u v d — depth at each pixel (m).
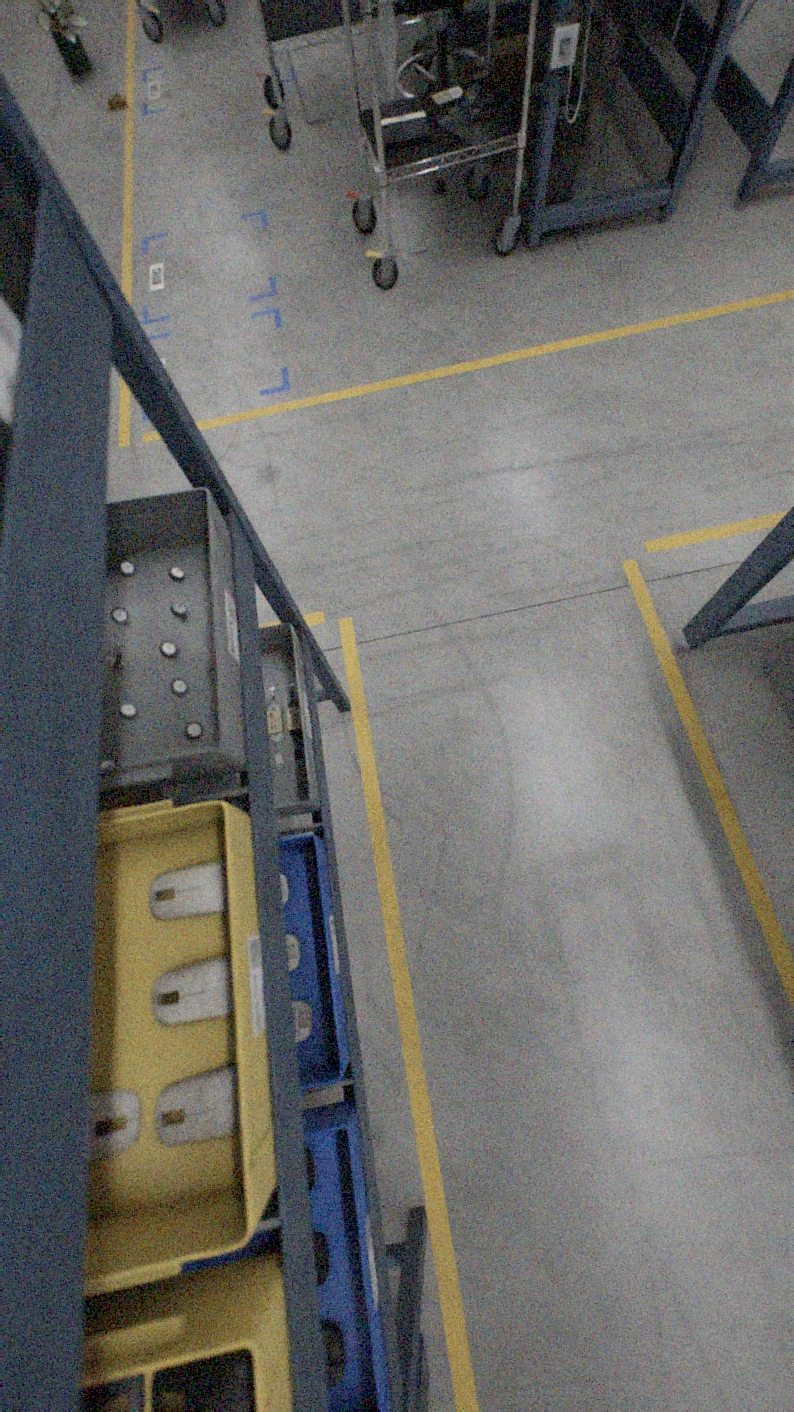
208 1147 0.504
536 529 1.773
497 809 1.472
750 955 1.299
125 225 2.569
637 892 1.369
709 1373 1.060
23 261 0.363
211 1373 0.433
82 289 0.436
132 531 0.705
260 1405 0.371
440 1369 1.096
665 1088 1.224
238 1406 0.424
